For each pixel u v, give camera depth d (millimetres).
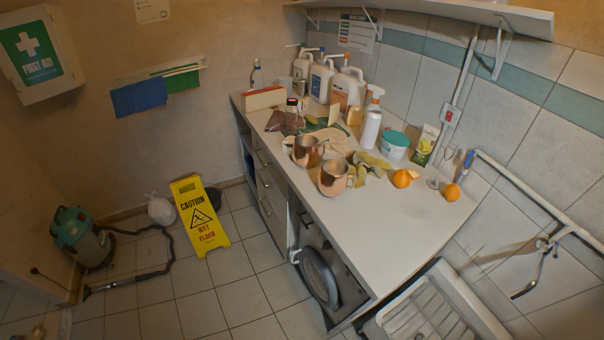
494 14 281
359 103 1026
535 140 385
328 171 682
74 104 833
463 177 675
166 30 919
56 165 932
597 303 238
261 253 1423
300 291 1219
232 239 1493
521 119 410
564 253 330
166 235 1418
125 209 1474
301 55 1312
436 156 781
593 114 232
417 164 811
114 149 1165
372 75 973
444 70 615
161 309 999
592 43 195
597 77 205
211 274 1257
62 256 893
